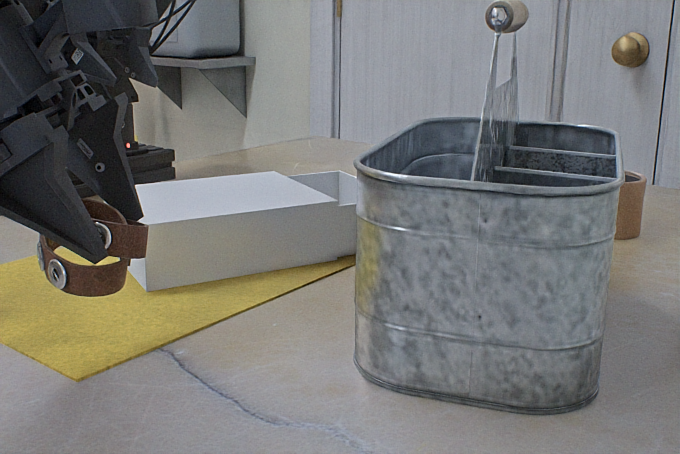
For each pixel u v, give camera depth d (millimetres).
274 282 706
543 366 481
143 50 948
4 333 590
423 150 717
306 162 1247
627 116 1540
